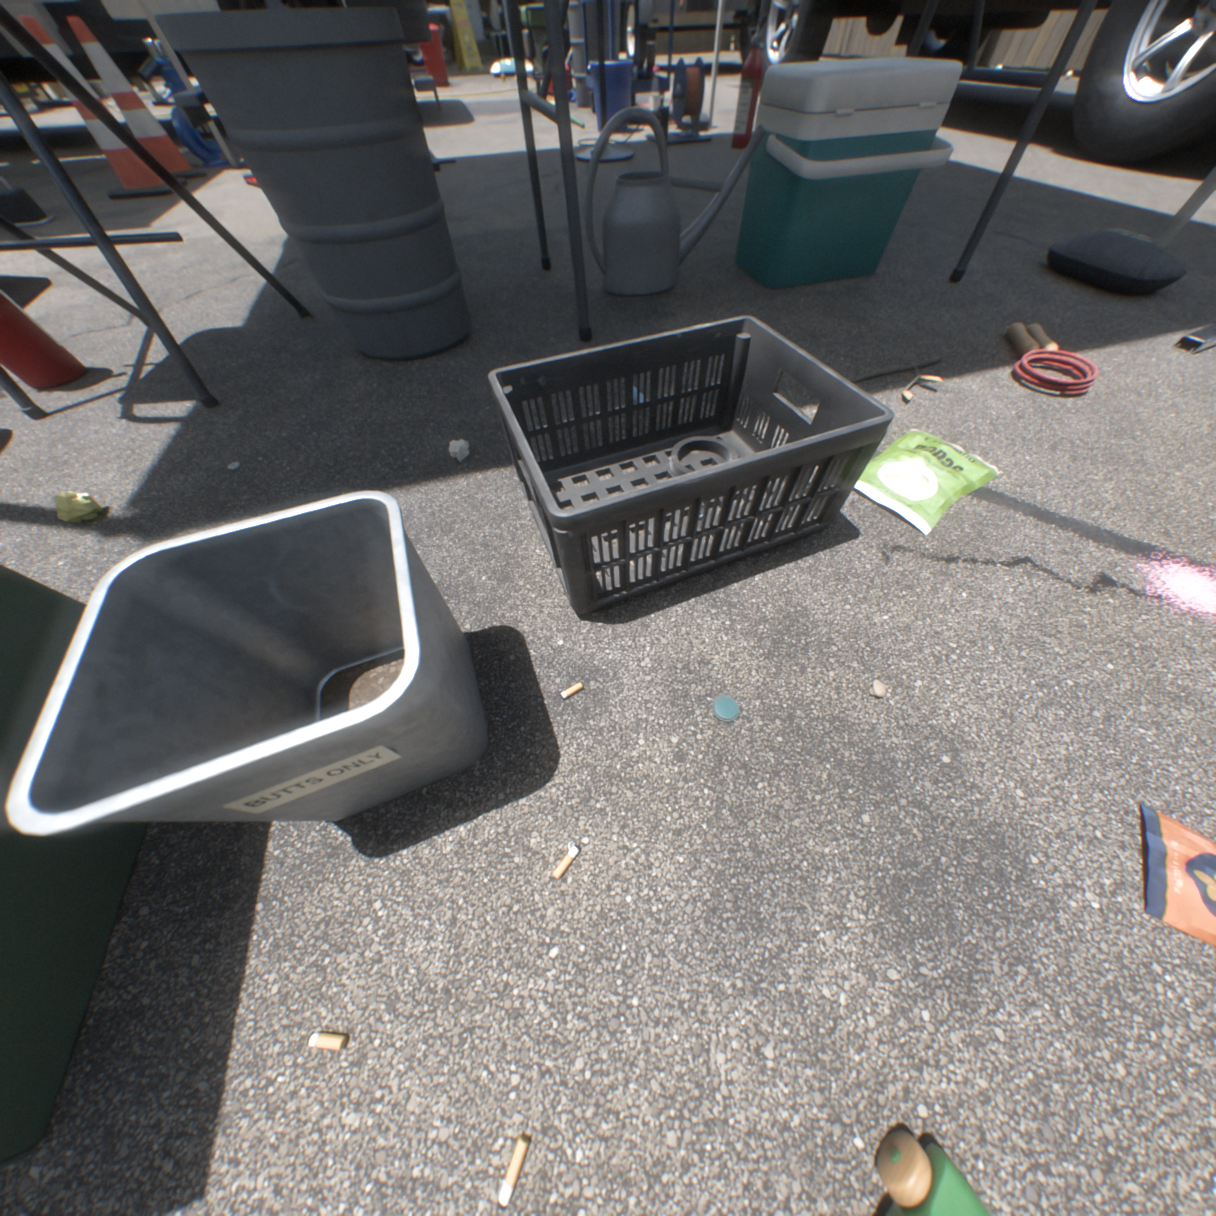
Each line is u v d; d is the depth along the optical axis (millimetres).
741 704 418
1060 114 2505
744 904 324
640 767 386
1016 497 583
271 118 567
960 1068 272
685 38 7271
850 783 373
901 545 536
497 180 1840
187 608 314
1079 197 1452
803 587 501
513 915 324
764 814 361
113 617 264
